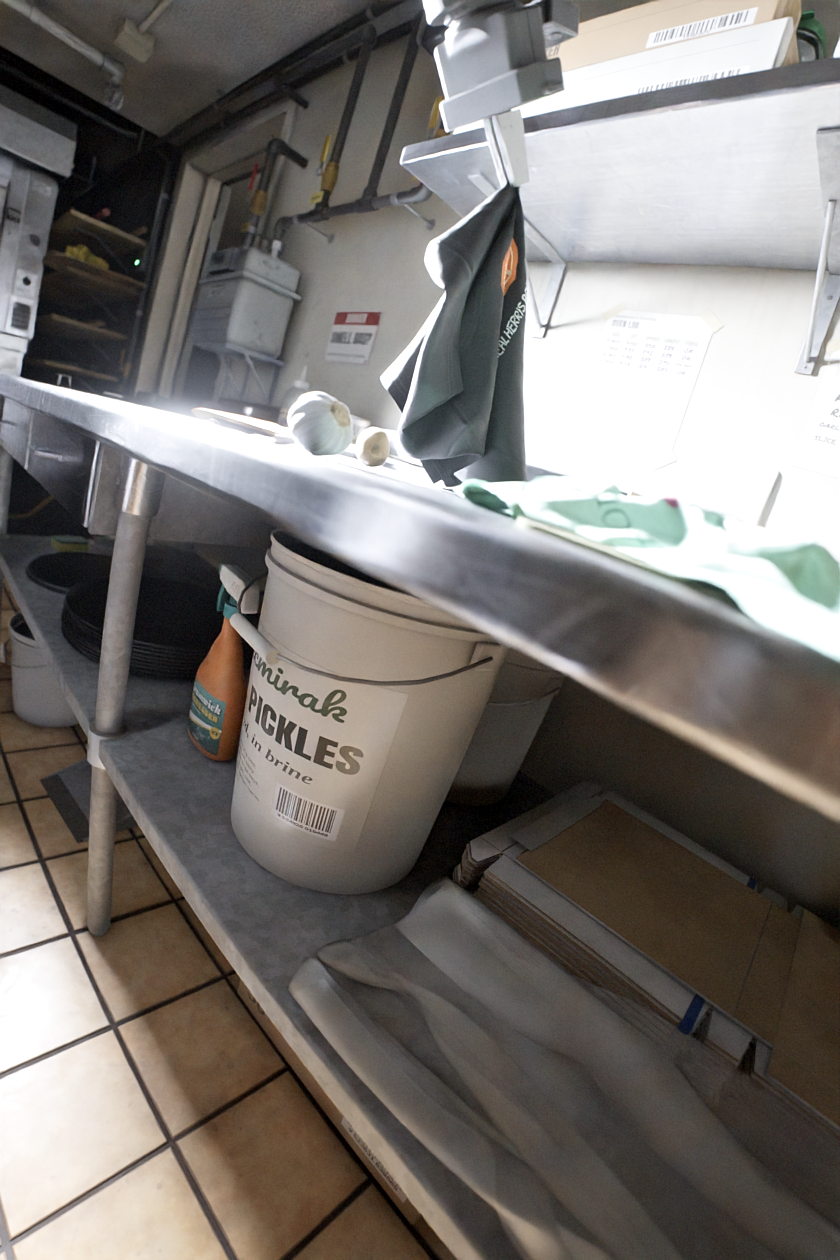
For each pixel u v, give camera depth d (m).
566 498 0.299
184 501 0.794
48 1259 0.467
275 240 1.394
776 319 0.740
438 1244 0.583
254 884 0.575
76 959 0.812
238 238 3.170
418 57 1.189
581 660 0.197
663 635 0.176
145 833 0.627
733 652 0.161
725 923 0.578
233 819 0.642
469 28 0.348
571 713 1.020
